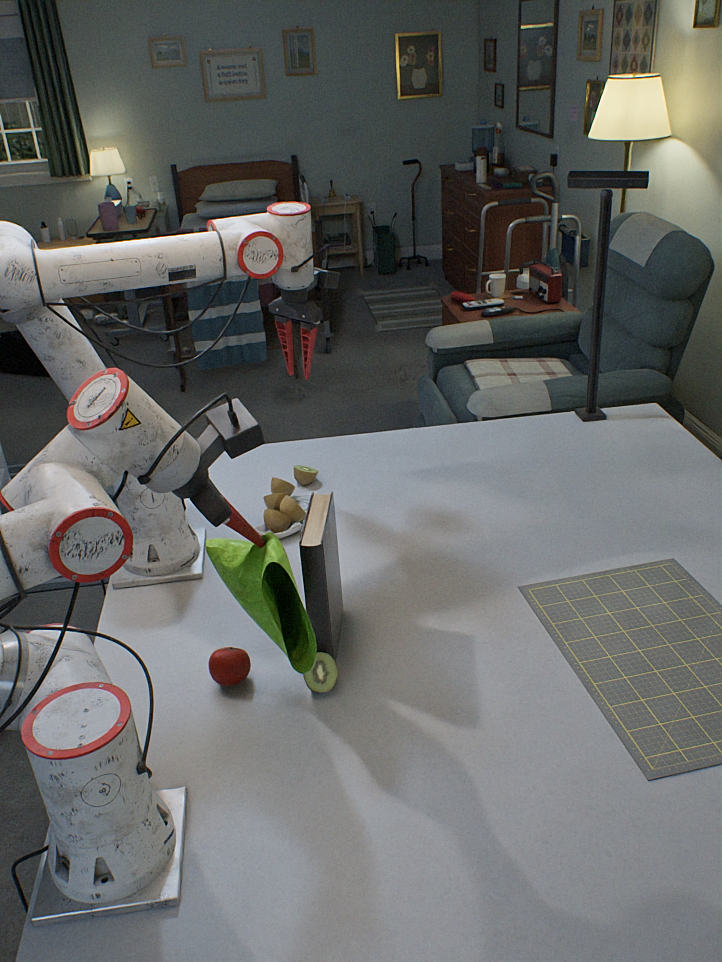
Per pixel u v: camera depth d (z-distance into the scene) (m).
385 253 6.841
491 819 1.054
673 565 1.512
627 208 4.311
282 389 4.800
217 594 1.518
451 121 6.810
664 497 1.730
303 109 6.620
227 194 6.318
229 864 1.019
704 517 1.653
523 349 3.616
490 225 5.262
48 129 6.304
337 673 1.263
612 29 4.219
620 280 3.278
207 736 1.209
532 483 1.815
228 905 0.970
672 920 0.923
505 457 1.931
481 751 1.154
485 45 6.367
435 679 1.287
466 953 0.904
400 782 1.114
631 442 1.961
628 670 1.276
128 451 0.915
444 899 0.961
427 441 2.029
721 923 0.917
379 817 1.067
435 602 1.459
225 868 1.014
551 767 1.122
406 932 0.929
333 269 7.190
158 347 5.604
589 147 4.698
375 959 0.904
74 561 0.812
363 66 6.539
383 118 6.730
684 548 1.562
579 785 1.093
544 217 4.478
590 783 1.095
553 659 1.311
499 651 1.335
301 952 0.916
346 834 1.047
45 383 5.118
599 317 1.980
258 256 1.414
